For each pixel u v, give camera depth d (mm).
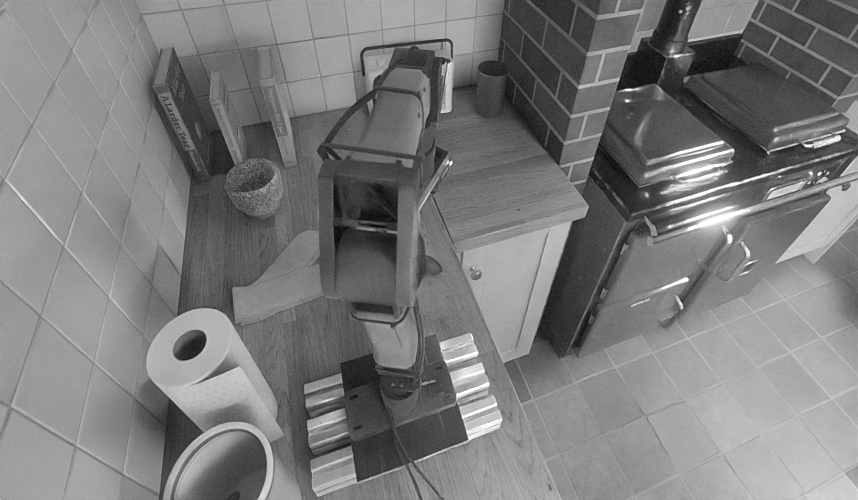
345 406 681
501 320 1428
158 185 884
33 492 420
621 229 1203
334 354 800
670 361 1819
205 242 969
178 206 972
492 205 1069
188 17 1034
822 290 2080
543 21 1111
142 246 757
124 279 673
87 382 534
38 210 511
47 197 532
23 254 473
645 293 1487
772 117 1333
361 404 684
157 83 920
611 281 1339
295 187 1094
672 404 1701
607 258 1294
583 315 1503
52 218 533
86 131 655
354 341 818
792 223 1510
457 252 1012
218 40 1089
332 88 1279
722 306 2007
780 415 1681
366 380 720
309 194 1079
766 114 1344
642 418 1662
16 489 402
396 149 376
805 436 1633
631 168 1204
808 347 1877
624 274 1303
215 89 1008
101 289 609
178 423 713
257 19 1089
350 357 797
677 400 1711
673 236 1148
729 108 1403
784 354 1855
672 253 1325
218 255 946
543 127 1221
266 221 1015
